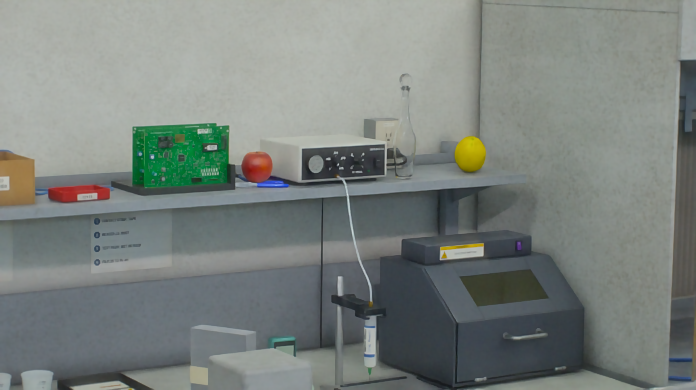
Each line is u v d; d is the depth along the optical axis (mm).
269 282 4073
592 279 3999
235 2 3960
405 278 3891
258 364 643
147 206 3562
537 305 3871
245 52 3989
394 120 4113
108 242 3865
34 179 3479
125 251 3890
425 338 3837
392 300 3943
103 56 3805
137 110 3864
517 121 4205
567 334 3904
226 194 3659
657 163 3786
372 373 3912
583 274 4025
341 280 3727
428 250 3875
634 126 3843
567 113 4040
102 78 3810
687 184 4474
